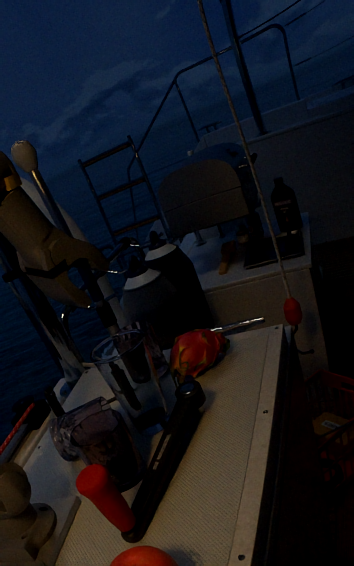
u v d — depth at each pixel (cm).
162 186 153.5
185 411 65.8
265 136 265.2
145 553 46.2
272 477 60.2
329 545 122.7
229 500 56.0
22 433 94.5
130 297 131.5
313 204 289.8
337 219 291.3
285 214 174.1
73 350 103.1
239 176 144.7
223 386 74.0
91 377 99.8
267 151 272.7
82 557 61.0
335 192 277.2
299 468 79.5
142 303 130.3
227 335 89.7
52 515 66.4
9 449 91.7
